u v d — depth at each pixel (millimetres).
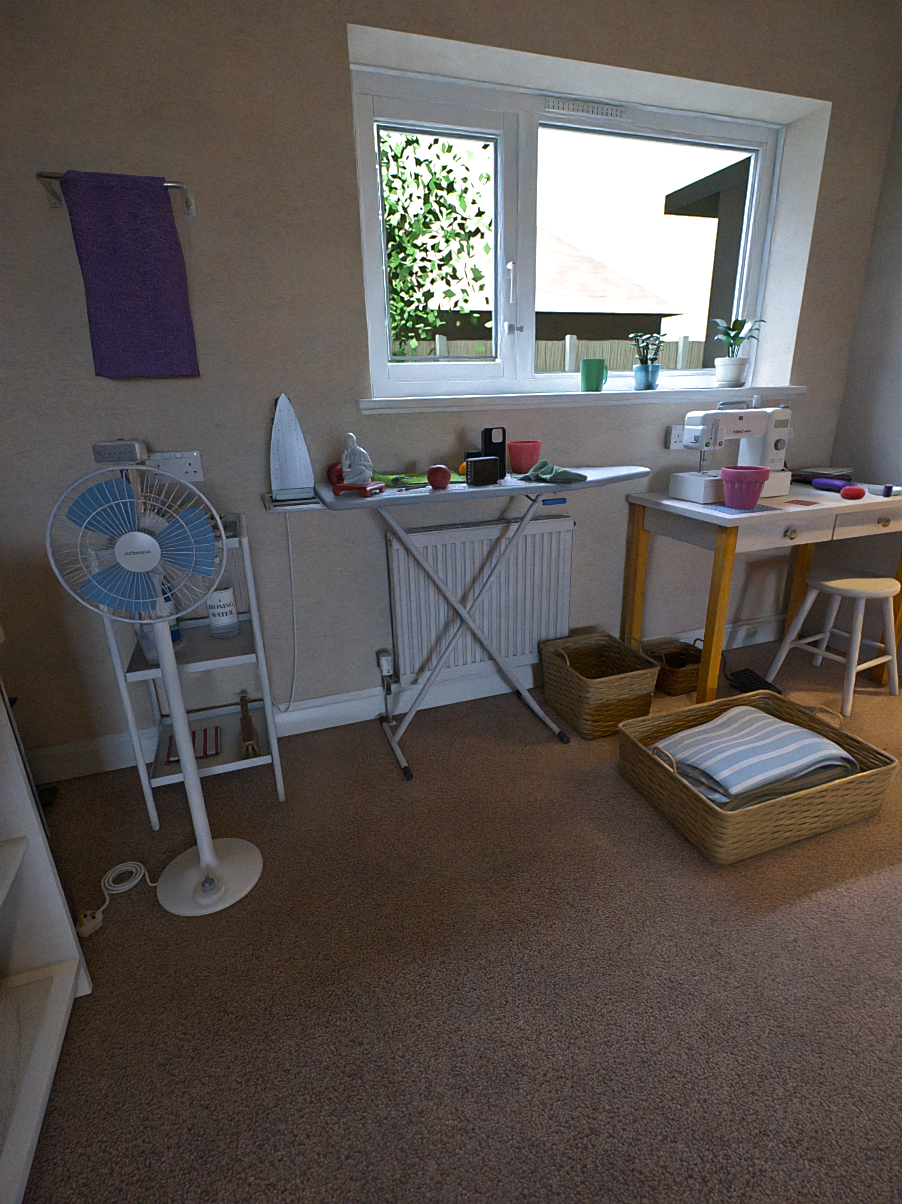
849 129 2136
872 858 1503
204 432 1752
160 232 1443
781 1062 1057
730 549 1880
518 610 2187
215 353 1699
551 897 1415
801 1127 964
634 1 1776
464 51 1710
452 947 1294
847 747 1743
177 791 1837
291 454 1626
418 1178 915
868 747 1683
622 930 1323
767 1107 992
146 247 1436
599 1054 1078
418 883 1466
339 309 1770
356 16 1567
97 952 1306
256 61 1528
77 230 1380
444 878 1479
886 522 2038
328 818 1701
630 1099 1009
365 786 1835
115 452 1479
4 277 1496
